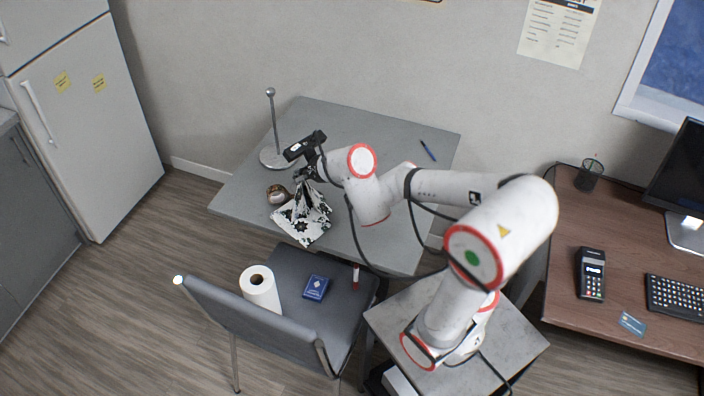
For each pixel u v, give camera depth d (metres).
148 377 1.709
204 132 2.264
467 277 0.684
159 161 2.427
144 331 1.857
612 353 1.779
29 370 1.677
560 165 1.541
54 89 1.599
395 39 1.492
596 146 1.462
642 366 1.722
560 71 1.332
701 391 1.577
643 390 1.644
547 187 0.688
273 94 1.342
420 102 1.641
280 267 1.517
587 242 1.294
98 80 1.818
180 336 1.849
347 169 0.949
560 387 1.687
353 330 1.360
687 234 1.299
